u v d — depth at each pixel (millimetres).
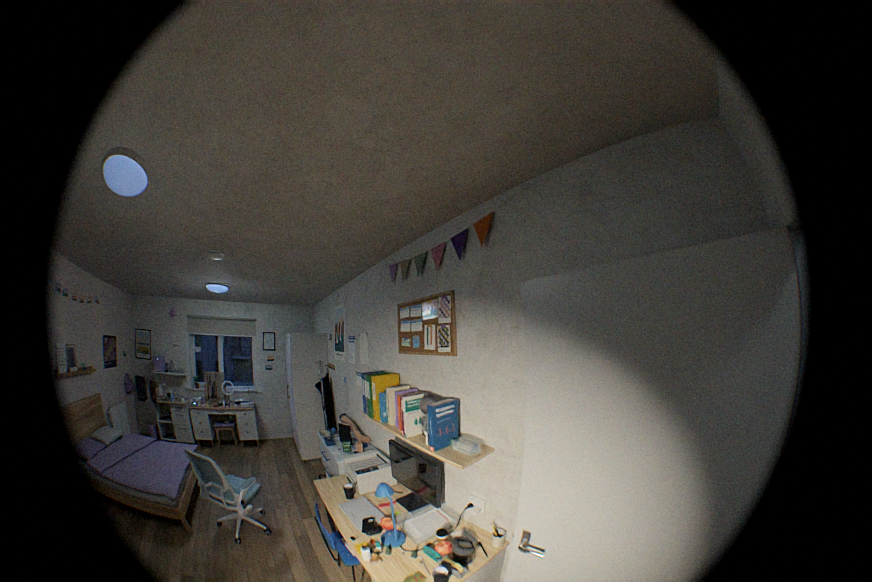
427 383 1481
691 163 356
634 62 232
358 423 2407
